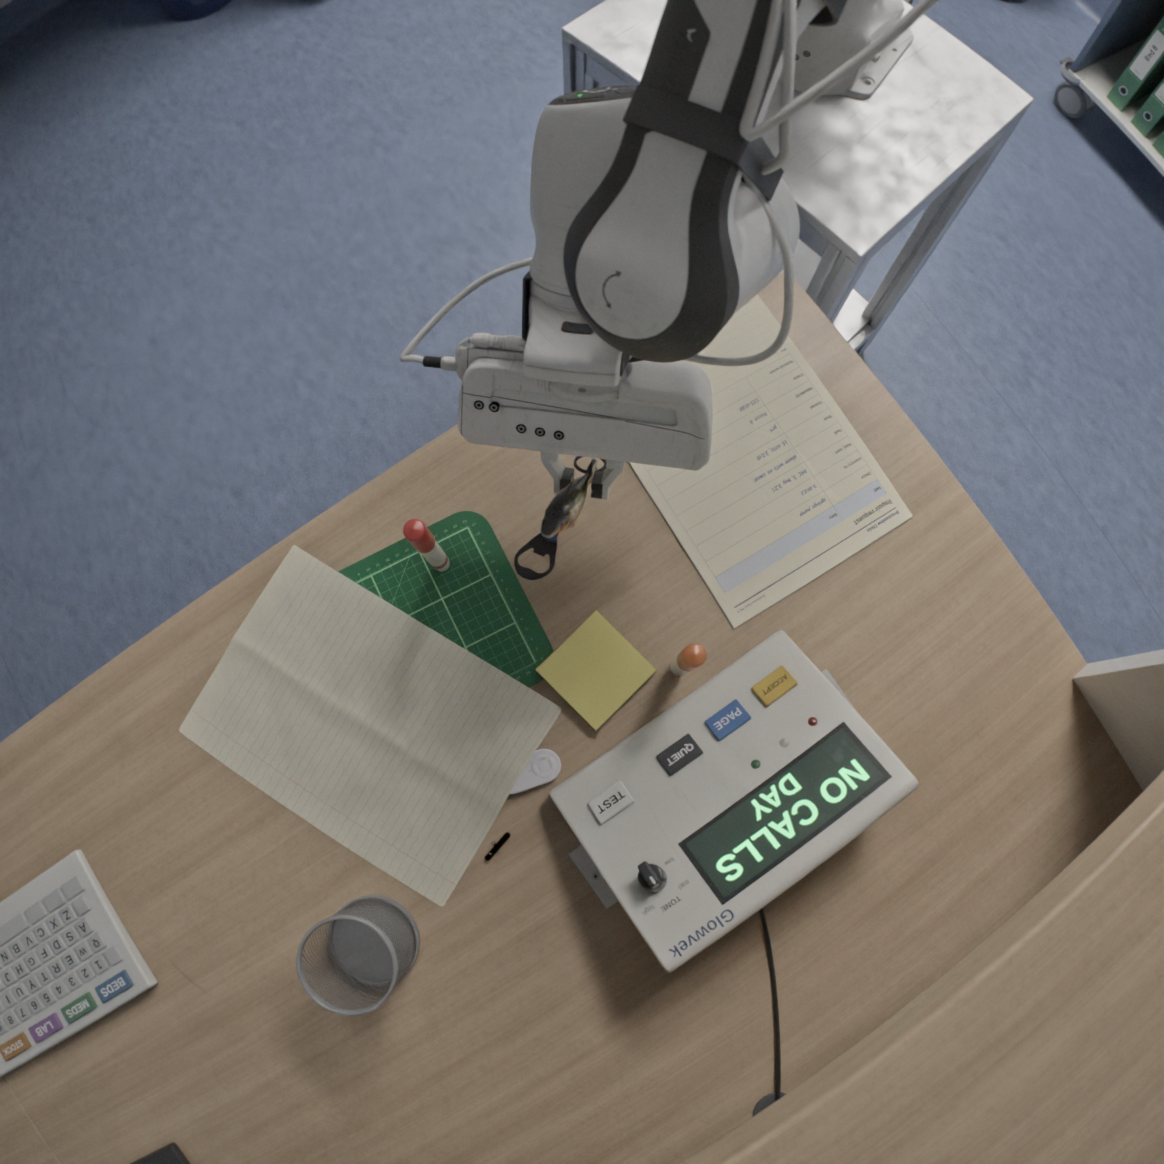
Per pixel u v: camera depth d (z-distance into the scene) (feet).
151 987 2.216
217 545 5.070
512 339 2.013
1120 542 5.025
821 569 2.495
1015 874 2.302
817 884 2.312
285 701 2.425
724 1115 2.170
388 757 2.390
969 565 2.501
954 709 2.410
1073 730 2.389
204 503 5.127
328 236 5.516
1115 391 5.249
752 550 2.508
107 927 2.240
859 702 2.419
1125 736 2.292
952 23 5.964
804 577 2.490
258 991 2.254
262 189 5.615
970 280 5.420
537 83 5.781
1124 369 5.286
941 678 2.430
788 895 2.307
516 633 2.463
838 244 2.746
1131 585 4.965
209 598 2.500
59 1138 2.130
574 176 1.604
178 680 2.448
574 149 1.572
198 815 2.363
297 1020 2.237
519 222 5.516
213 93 5.834
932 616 2.469
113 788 2.379
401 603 2.484
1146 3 4.725
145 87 5.879
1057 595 4.958
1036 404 5.226
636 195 1.308
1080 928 1.204
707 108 1.186
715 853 2.092
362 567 2.507
